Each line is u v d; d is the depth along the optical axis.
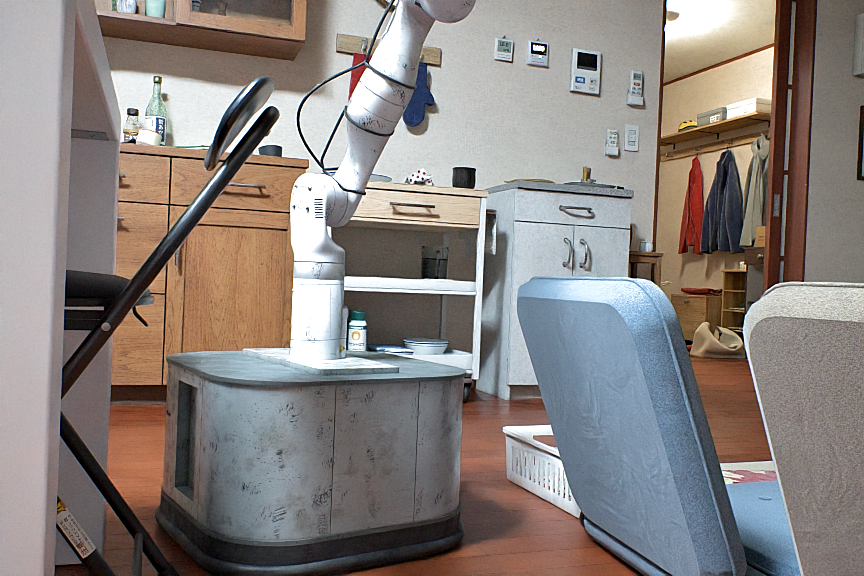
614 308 1.037
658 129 3.704
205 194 0.887
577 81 3.533
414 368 1.419
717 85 6.761
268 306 2.751
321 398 1.199
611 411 1.151
